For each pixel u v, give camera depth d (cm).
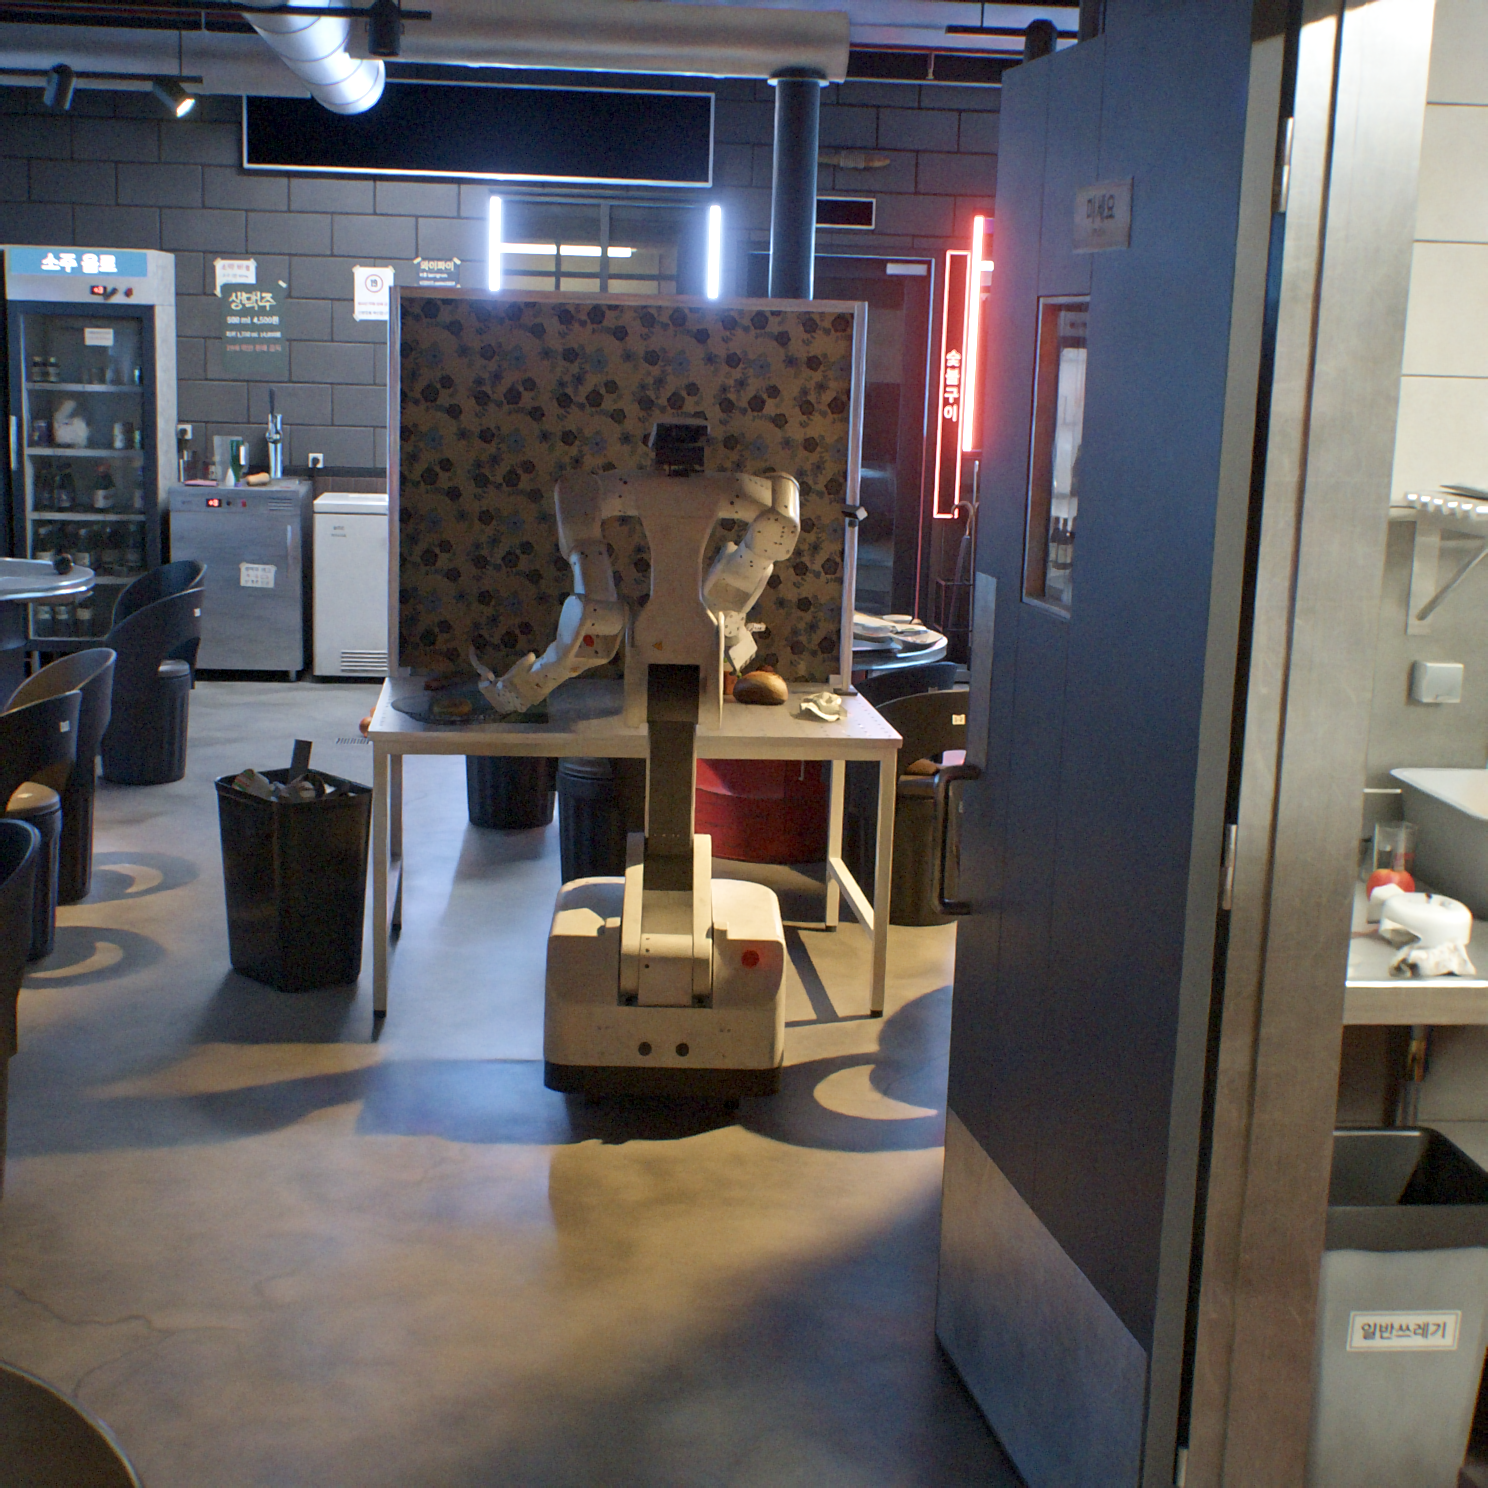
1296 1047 259.7
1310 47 237.1
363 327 1028.9
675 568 476.5
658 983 456.9
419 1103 463.5
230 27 907.5
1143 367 267.6
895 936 606.3
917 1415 335.6
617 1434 326.8
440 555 581.3
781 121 665.9
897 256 1046.4
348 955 543.6
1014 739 318.2
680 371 578.4
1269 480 246.0
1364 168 240.2
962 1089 344.8
